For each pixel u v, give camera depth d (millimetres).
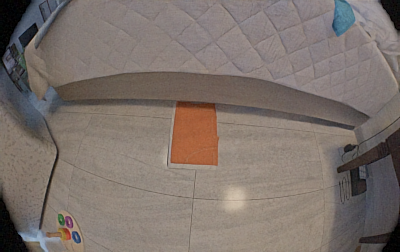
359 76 211
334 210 339
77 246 208
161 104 576
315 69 270
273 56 272
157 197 392
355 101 308
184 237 331
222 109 575
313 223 330
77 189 352
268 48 256
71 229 240
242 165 460
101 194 367
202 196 404
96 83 403
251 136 518
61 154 411
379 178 245
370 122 404
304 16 155
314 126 561
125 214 347
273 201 394
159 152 470
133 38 244
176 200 393
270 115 574
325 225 312
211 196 405
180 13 202
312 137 528
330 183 409
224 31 238
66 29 155
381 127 296
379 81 164
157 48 279
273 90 402
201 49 286
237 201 398
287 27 195
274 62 286
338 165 451
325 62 239
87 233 267
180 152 459
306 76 299
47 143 320
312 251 258
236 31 235
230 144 498
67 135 467
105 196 366
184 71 345
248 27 222
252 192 413
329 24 142
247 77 371
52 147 352
